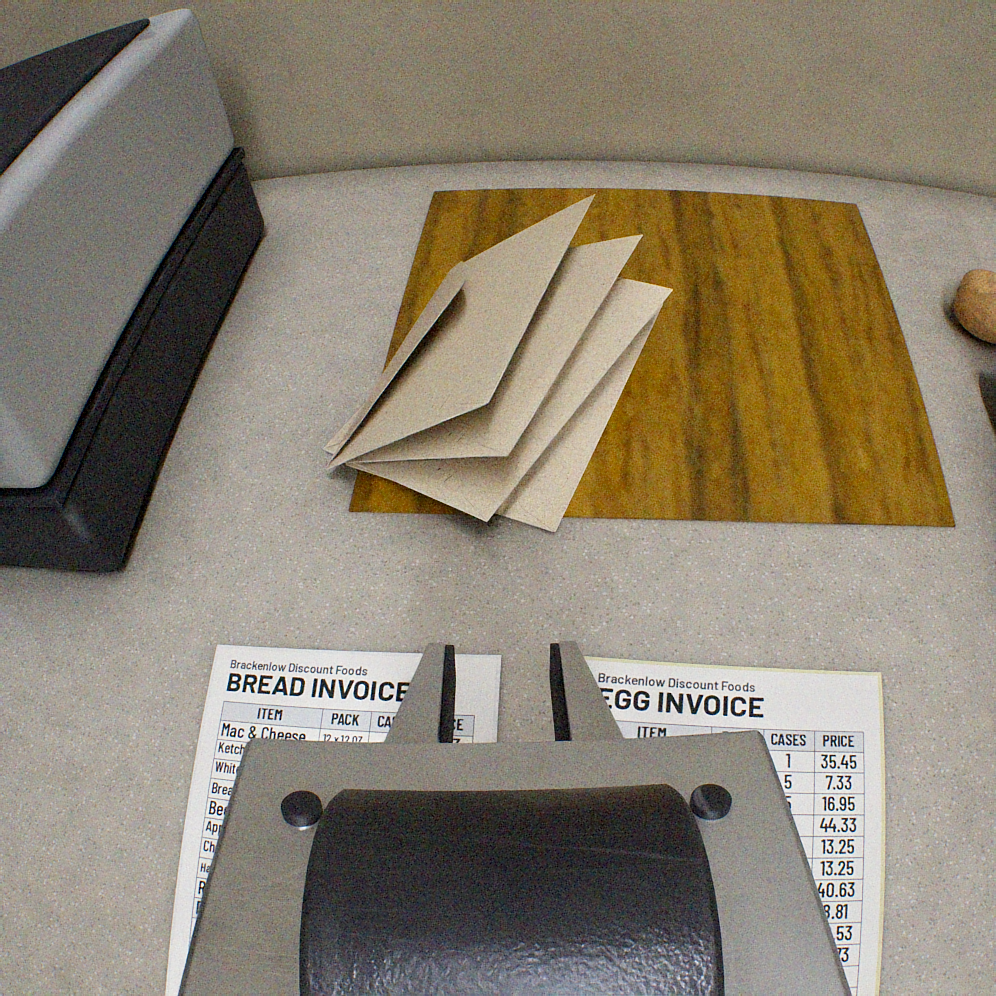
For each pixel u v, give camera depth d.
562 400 0.409
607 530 0.398
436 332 0.443
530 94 0.541
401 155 0.592
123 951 0.287
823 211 0.535
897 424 0.423
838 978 0.082
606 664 0.357
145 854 0.314
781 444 0.419
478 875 0.076
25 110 0.317
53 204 0.305
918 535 0.385
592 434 0.428
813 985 0.082
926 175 0.556
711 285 0.491
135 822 0.323
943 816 0.305
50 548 0.372
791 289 0.487
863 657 0.351
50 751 0.343
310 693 0.356
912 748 0.324
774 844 0.103
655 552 0.389
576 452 0.422
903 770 0.319
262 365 0.478
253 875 0.096
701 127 0.553
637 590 0.379
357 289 0.511
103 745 0.345
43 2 0.441
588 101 0.543
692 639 0.363
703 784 0.112
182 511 0.420
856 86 0.501
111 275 0.364
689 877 0.075
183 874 0.308
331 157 0.594
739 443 0.421
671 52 0.501
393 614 0.379
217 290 0.486
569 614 0.374
